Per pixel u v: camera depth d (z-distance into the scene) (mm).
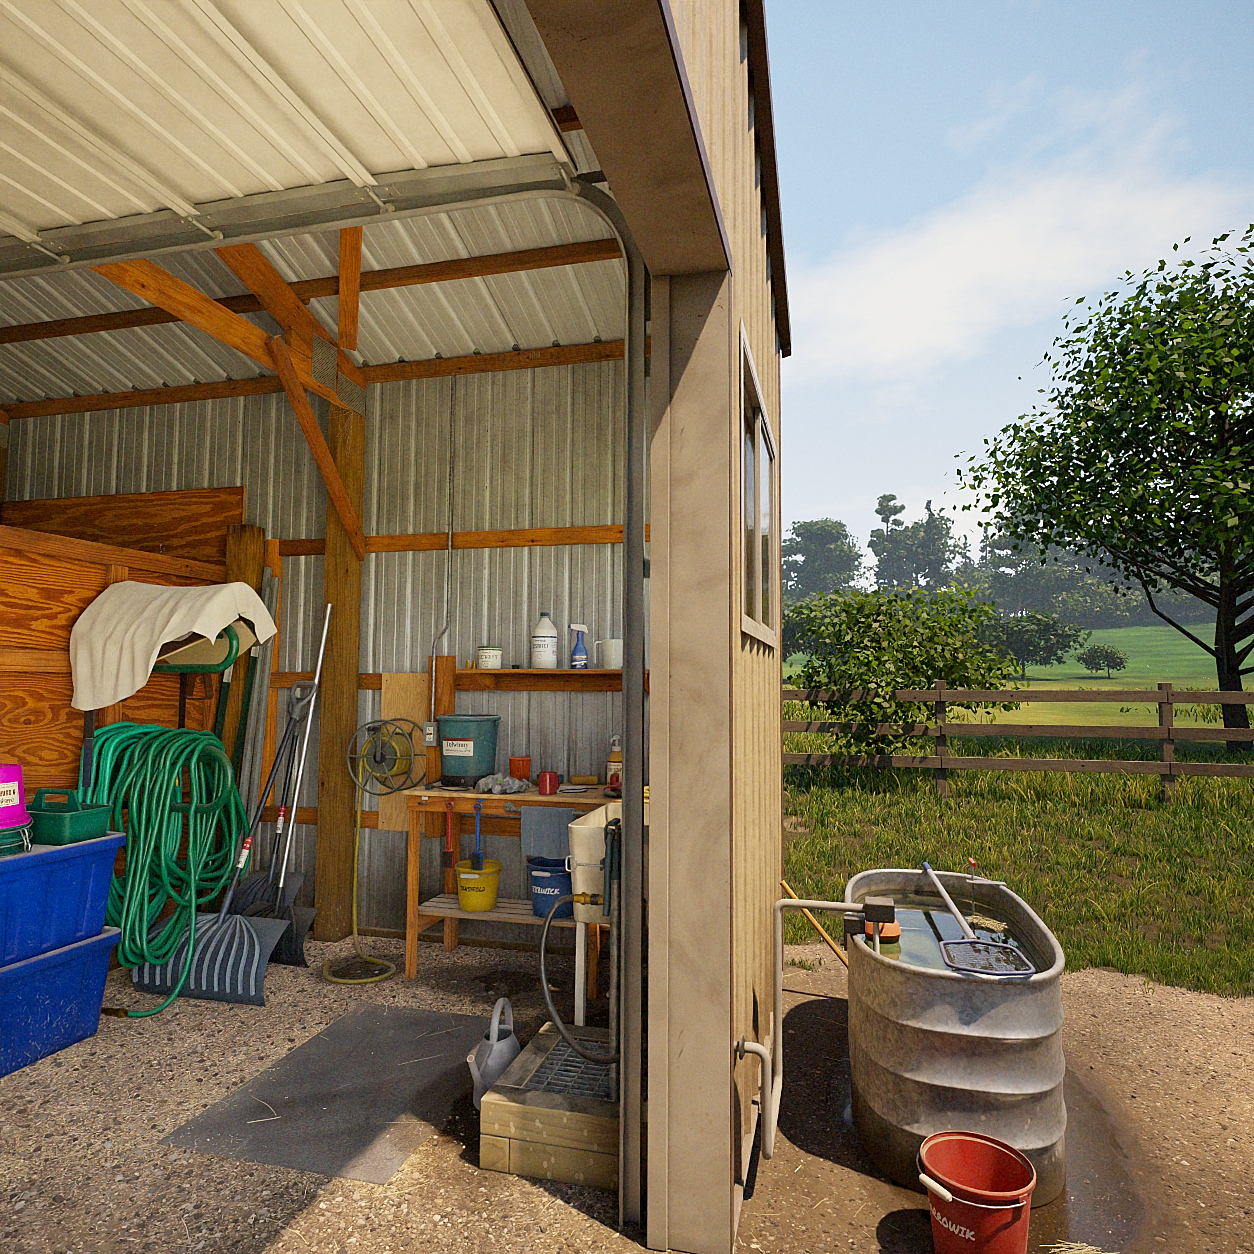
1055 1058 2181
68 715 3612
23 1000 2809
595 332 4174
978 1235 1815
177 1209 2088
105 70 1919
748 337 2756
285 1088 2701
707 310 2074
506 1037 2759
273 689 4541
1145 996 3533
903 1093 2206
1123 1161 2314
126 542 4841
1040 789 9418
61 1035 2956
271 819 4493
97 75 1935
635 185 1719
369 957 3914
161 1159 2305
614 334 4149
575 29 1307
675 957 1990
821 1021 3265
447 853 3616
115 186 2367
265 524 4673
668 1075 1976
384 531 4476
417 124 2086
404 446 4476
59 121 2043
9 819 2847
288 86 1962
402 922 4316
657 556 2054
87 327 4296
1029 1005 2137
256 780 4387
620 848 2317
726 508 2029
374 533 4506
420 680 4295
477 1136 2422
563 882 3630
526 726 4212
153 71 1922
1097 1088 2739
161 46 1845
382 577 4459
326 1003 3417
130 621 3515
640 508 2157
